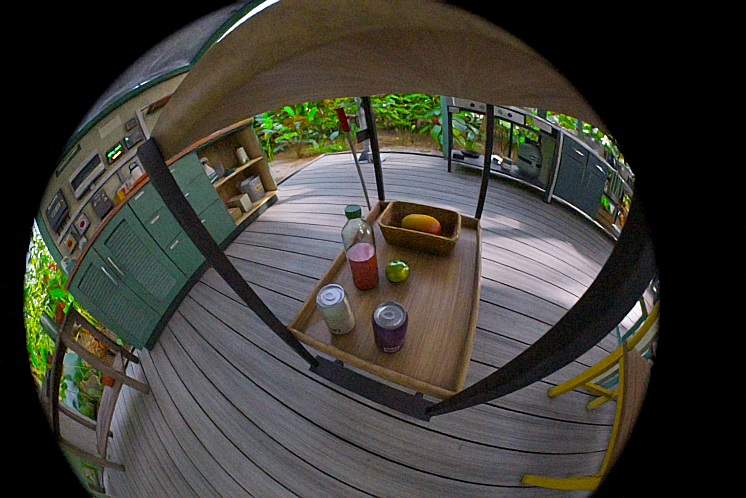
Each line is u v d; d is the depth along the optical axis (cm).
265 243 134.0
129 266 74.2
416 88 19.1
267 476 51.7
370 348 42.7
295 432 61.5
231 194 164.2
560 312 58.5
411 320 44.3
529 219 98.6
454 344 38.7
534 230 91.5
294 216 147.8
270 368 78.5
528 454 33.8
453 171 156.3
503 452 39.3
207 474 51.4
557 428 32.9
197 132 10.4
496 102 15.2
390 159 196.1
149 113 45.5
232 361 83.8
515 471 32.3
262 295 103.9
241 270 122.2
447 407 27.9
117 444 53.3
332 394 67.9
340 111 36.2
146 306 91.7
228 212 134.2
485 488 33.5
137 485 35.3
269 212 165.2
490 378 15.9
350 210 35.6
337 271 57.6
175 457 55.4
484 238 95.6
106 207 55.7
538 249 82.6
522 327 62.7
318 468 53.0
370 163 194.6
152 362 94.6
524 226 95.4
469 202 119.0
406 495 41.2
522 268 78.3
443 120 143.5
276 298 100.3
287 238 130.6
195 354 90.7
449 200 123.7
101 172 37.0
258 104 12.1
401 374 34.9
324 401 66.8
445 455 46.5
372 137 50.5
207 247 21.9
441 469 43.9
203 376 81.7
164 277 101.7
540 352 8.4
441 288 47.3
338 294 38.7
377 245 61.0
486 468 38.3
